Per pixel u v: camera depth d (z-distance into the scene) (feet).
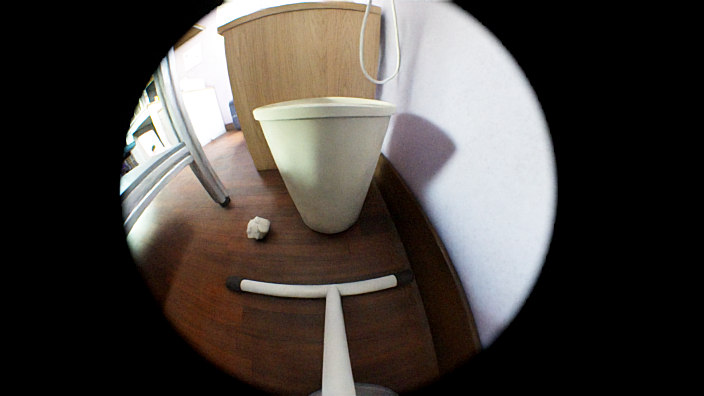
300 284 0.611
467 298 0.263
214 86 2.650
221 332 0.280
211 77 2.368
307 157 0.411
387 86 0.870
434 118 0.487
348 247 0.807
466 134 0.333
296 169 0.470
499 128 0.193
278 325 0.414
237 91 0.838
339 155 0.413
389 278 0.574
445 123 0.427
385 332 0.400
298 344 0.349
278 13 0.412
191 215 0.878
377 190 1.245
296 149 0.395
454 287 0.325
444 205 0.490
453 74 0.292
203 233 0.760
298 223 0.943
